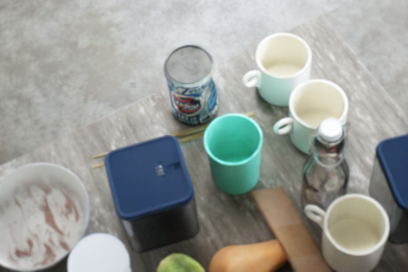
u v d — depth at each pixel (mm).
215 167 1015
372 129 1114
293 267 957
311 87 1092
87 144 1129
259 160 1032
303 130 1050
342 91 1069
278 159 1094
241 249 954
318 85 1089
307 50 1119
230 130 1058
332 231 1014
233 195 1064
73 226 1037
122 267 923
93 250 939
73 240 1021
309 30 1234
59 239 1034
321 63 1192
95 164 1108
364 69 1180
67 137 1139
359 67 1183
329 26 1236
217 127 1040
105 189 1082
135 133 1136
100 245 943
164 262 957
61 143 1133
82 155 1118
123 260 929
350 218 1018
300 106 1119
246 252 951
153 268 1005
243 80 1105
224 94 1168
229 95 1167
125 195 951
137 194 951
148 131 1137
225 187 1051
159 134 1132
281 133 1067
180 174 965
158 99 1171
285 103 1140
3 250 1012
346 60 1193
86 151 1122
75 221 1039
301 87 1081
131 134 1135
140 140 1128
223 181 1037
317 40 1220
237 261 935
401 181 938
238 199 1059
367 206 978
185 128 1136
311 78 1176
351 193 1053
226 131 1058
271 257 964
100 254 935
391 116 1125
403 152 963
